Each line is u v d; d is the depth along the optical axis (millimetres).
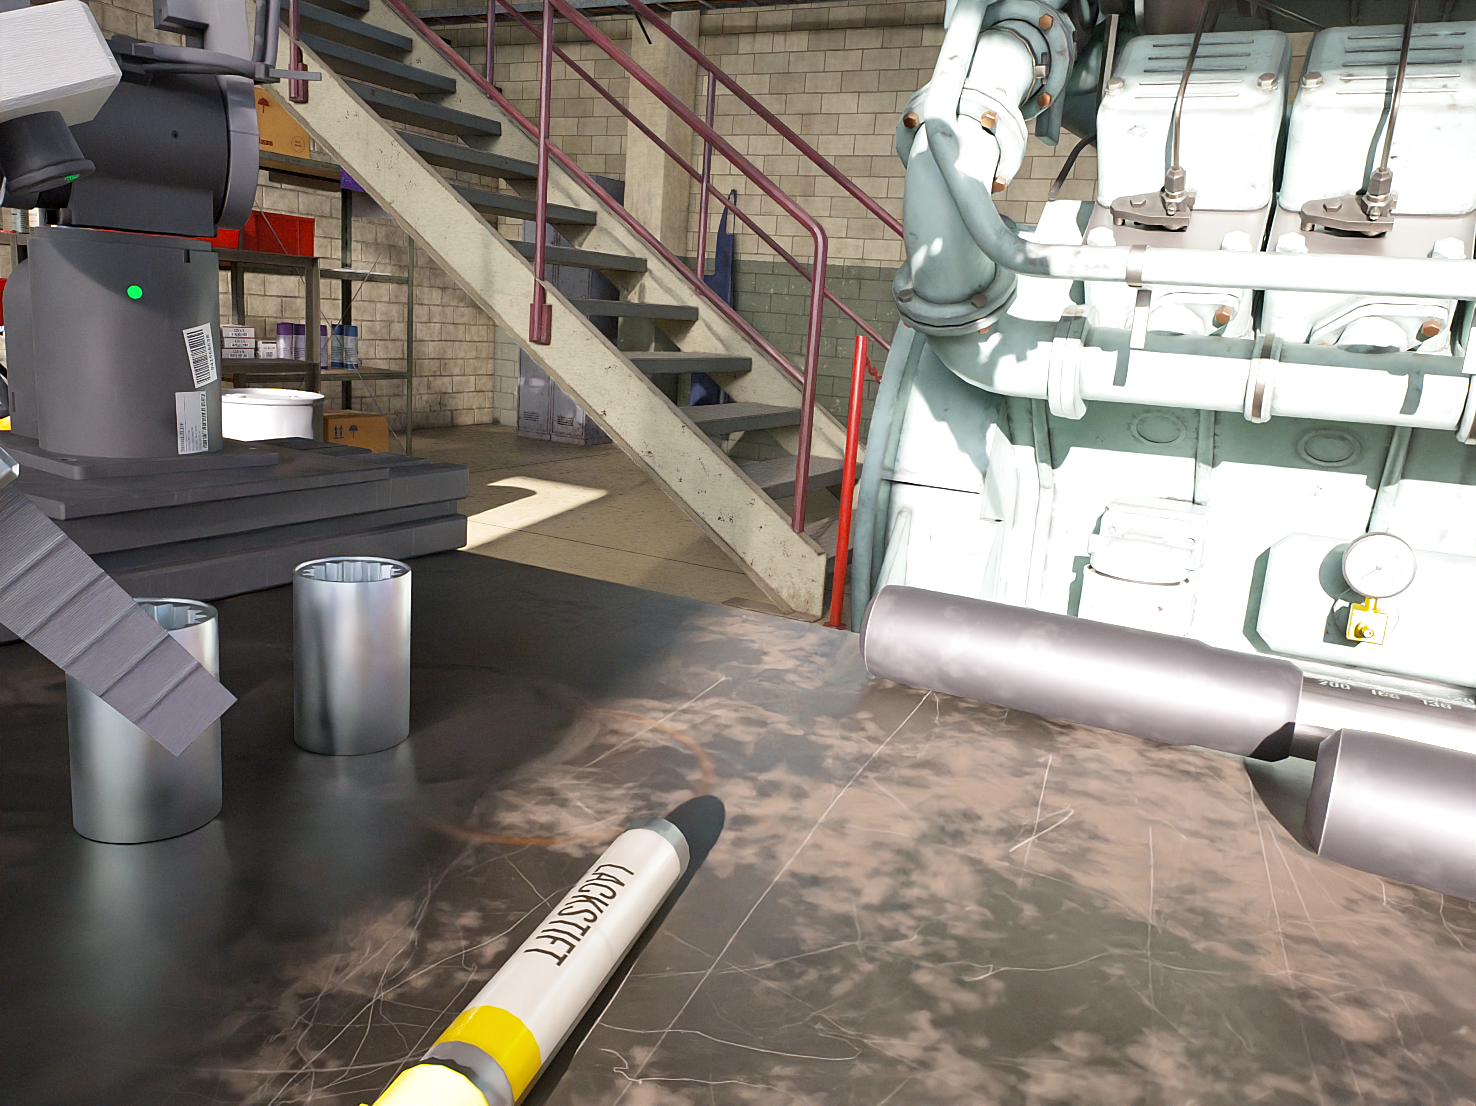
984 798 297
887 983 211
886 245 6950
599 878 210
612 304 4422
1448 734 305
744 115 7263
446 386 8097
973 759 323
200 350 429
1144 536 1183
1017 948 226
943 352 1106
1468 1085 194
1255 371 992
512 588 472
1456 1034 209
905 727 344
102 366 408
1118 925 238
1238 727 325
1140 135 1040
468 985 201
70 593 206
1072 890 251
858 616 1334
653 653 398
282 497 439
